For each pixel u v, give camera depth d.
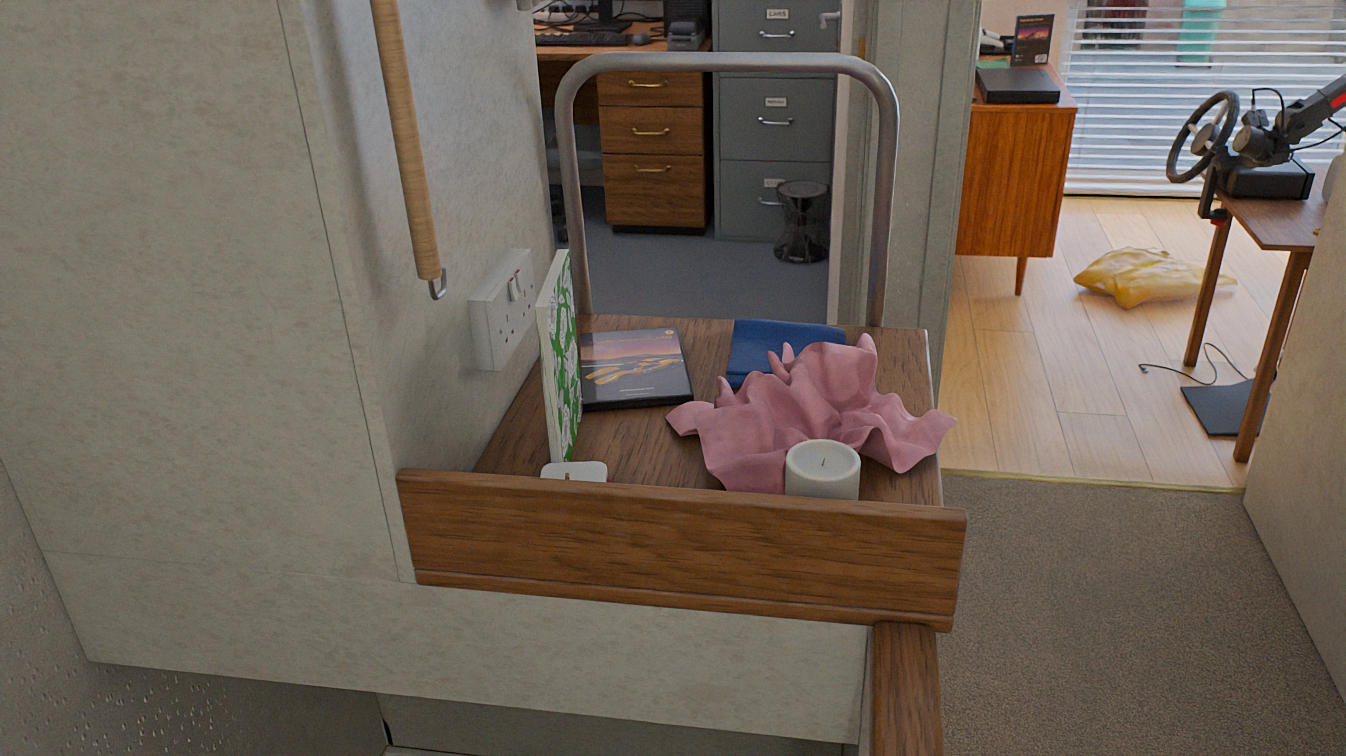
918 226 2.352
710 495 0.915
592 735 1.880
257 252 0.863
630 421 1.235
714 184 4.039
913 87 2.203
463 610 1.031
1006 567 2.383
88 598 1.114
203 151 0.824
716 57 1.263
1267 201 2.639
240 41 0.773
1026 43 3.584
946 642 2.181
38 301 0.926
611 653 1.027
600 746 1.891
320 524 1.005
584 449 1.185
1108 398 3.016
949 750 1.938
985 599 2.292
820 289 3.727
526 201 1.300
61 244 0.891
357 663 1.095
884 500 1.084
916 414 1.229
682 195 4.064
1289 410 2.314
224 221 0.853
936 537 0.889
